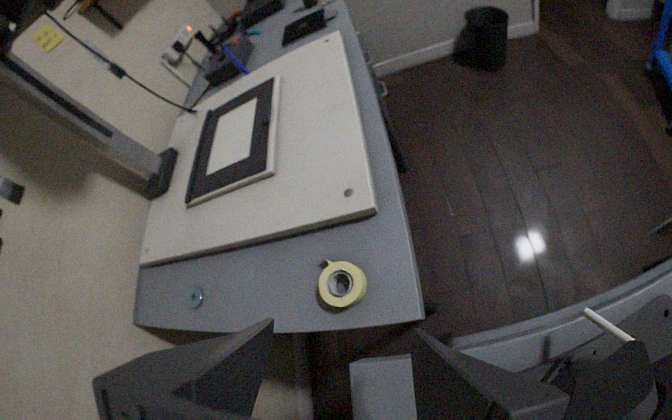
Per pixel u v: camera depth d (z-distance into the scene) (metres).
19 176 0.318
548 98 1.041
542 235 0.857
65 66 0.429
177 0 0.864
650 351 0.076
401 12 1.209
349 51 0.528
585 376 0.066
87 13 0.475
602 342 0.104
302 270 0.360
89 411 0.295
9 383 0.173
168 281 0.480
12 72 0.240
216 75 0.711
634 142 0.734
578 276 0.723
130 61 0.637
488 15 1.106
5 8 0.126
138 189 0.614
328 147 0.403
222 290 0.407
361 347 1.001
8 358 0.196
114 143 0.470
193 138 0.623
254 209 0.418
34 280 0.309
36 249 0.331
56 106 0.342
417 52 1.429
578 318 0.128
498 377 0.057
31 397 0.200
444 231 1.058
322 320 0.318
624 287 0.478
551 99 1.031
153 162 0.564
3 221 0.271
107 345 0.409
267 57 0.684
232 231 0.420
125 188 0.577
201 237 0.450
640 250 0.600
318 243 0.368
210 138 0.550
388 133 1.007
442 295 0.956
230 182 0.450
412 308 0.278
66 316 0.349
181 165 0.594
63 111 0.357
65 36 0.418
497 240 0.941
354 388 0.180
